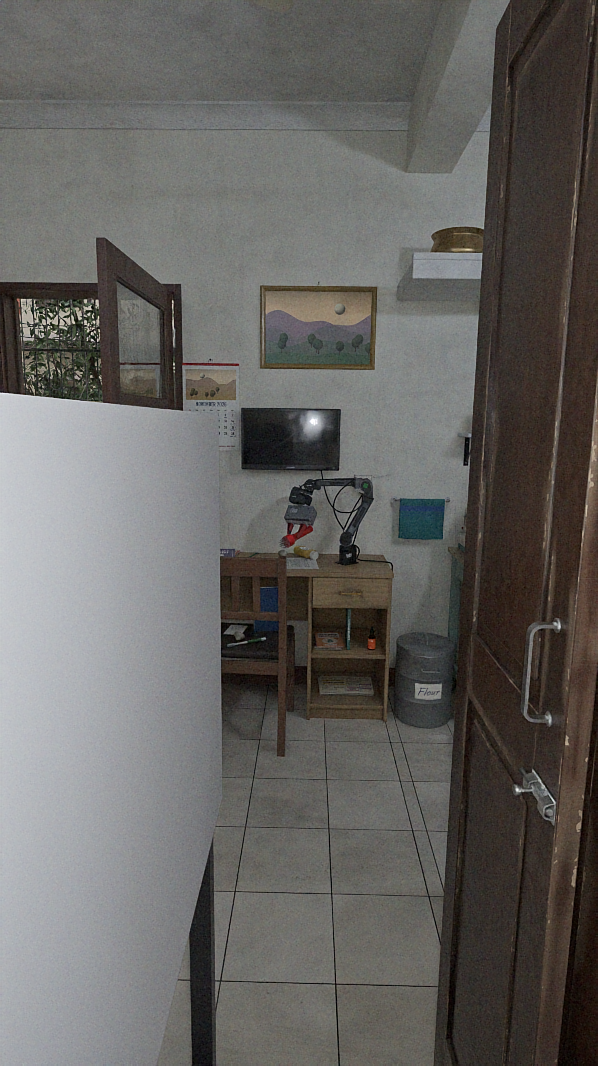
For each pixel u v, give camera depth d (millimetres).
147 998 600
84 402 410
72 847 402
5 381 3078
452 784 1175
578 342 664
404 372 3019
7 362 3075
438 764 2548
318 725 2865
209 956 1100
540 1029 755
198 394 3040
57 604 372
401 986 1538
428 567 3186
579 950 812
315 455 3011
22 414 324
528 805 816
